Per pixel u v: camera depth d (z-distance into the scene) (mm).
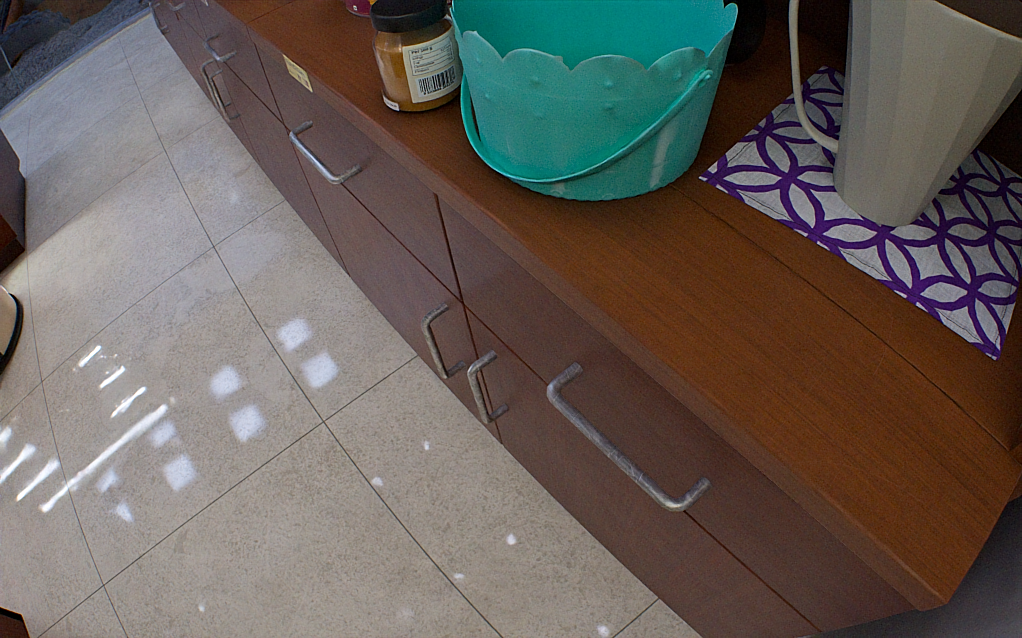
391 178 530
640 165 380
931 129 295
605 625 817
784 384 323
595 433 418
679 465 418
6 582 762
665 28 431
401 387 1059
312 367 1085
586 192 398
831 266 371
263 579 849
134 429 1002
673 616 821
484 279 497
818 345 337
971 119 277
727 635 623
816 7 525
